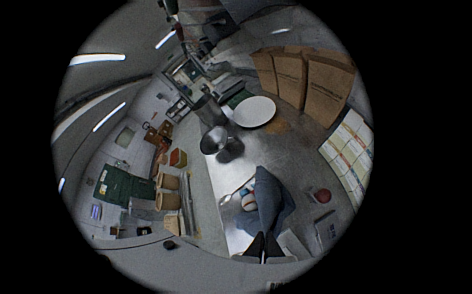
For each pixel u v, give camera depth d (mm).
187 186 1514
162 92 2832
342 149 77
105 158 1470
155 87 2601
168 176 1383
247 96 471
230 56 653
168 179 1335
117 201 1007
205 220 963
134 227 1134
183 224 900
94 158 1129
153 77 2315
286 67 174
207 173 1415
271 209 61
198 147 1920
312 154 161
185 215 1049
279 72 220
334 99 80
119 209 1134
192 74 7271
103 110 976
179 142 2627
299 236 75
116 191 1106
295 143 212
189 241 836
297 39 105
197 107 458
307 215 96
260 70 312
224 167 336
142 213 1001
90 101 430
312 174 140
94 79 356
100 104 625
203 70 2510
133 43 524
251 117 370
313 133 179
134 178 1707
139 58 984
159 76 2370
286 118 269
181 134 2837
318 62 69
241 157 315
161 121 3721
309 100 171
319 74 87
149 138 3258
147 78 2025
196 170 1598
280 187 177
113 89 838
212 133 404
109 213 830
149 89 2566
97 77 387
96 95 502
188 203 1161
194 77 7544
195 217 1066
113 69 589
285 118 271
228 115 488
